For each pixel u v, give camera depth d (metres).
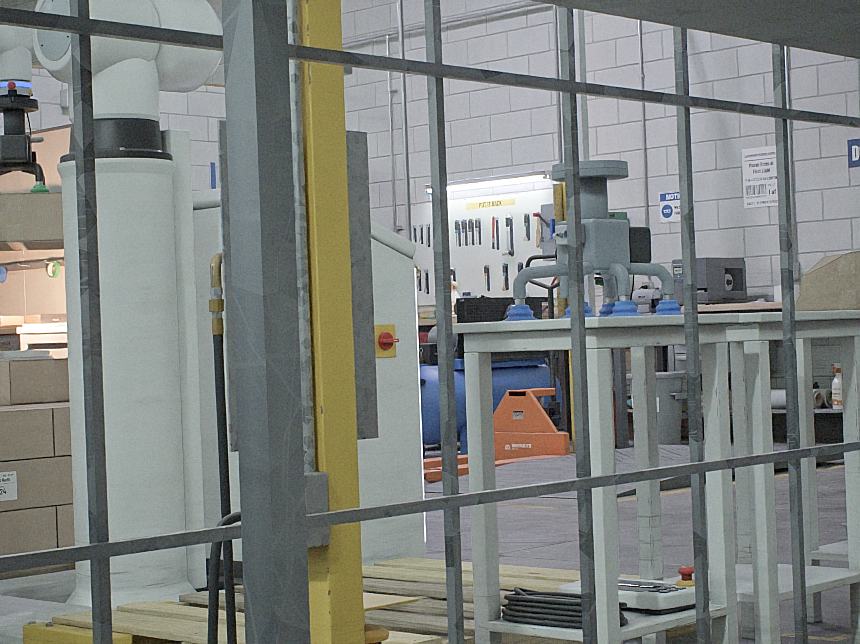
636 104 12.495
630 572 5.488
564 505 7.710
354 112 14.448
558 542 6.350
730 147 11.963
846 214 11.371
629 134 12.543
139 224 4.864
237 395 0.153
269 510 0.150
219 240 5.283
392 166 14.053
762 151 11.787
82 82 0.506
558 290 11.120
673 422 11.077
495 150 13.409
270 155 0.151
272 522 0.150
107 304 4.841
